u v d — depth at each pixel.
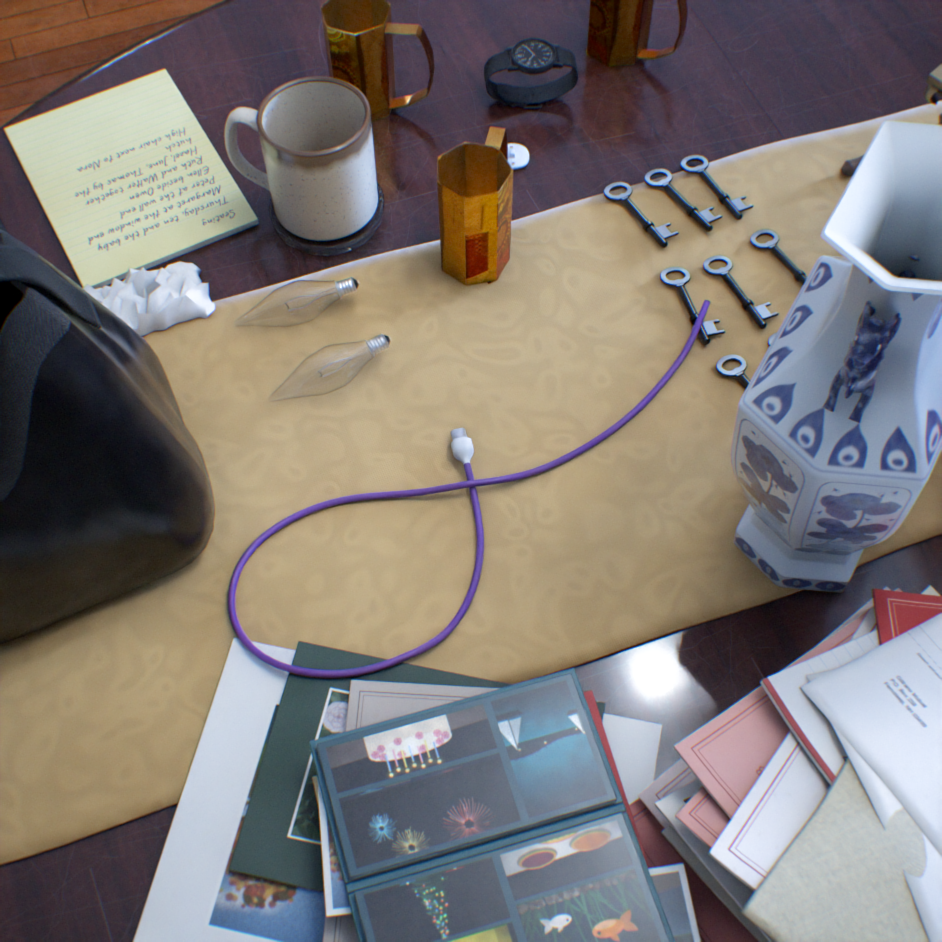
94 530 0.850
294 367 1.023
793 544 0.878
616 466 0.974
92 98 1.174
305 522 0.952
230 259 1.082
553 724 0.830
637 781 0.847
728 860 0.737
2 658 0.897
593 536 0.944
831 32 1.222
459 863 0.784
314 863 0.818
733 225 1.094
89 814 0.840
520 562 0.933
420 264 1.074
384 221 1.102
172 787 0.849
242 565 0.930
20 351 0.761
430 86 1.131
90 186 1.118
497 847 0.794
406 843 0.790
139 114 1.162
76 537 0.845
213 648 0.901
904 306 0.710
